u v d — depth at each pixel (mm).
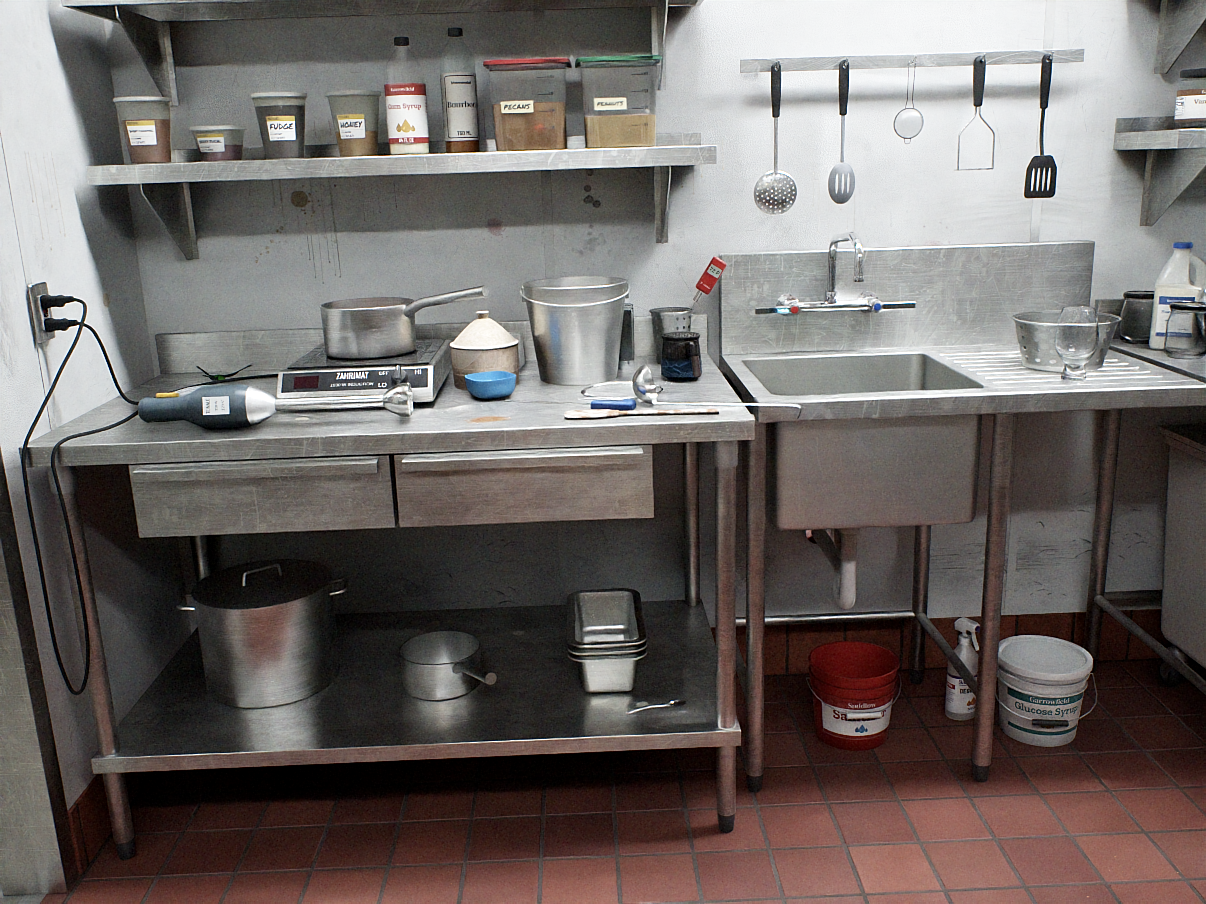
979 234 2770
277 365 2773
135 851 2357
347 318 2348
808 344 2774
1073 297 2762
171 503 2105
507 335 2454
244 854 2347
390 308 2363
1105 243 2785
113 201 2596
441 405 2298
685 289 2786
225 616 2389
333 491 2107
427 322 2789
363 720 2378
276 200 2699
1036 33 2648
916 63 2615
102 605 2453
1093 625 2977
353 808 2501
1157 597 2968
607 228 2740
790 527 2364
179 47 2601
